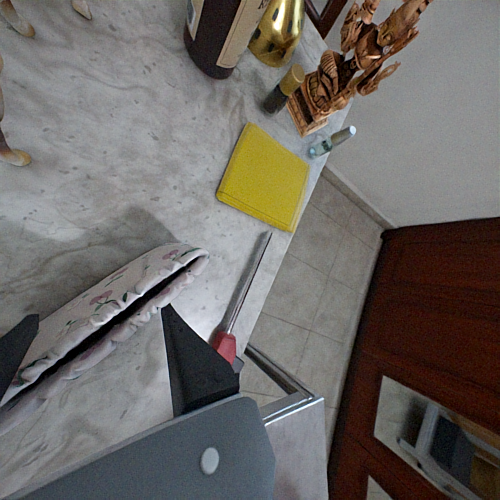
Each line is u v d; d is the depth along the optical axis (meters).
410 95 0.925
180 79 0.242
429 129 1.020
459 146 1.052
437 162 1.155
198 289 0.243
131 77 0.219
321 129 0.353
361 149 1.221
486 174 1.144
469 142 1.025
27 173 0.181
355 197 1.604
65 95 0.195
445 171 1.190
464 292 1.274
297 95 0.308
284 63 0.309
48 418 0.185
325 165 1.406
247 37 0.220
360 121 1.080
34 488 0.071
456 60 0.805
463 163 1.122
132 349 0.211
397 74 0.878
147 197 0.220
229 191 0.256
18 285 0.176
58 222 0.187
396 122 1.033
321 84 0.289
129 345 0.210
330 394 1.476
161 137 0.229
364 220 1.747
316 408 0.582
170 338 0.122
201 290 0.245
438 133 1.025
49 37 0.194
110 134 0.208
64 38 0.198
